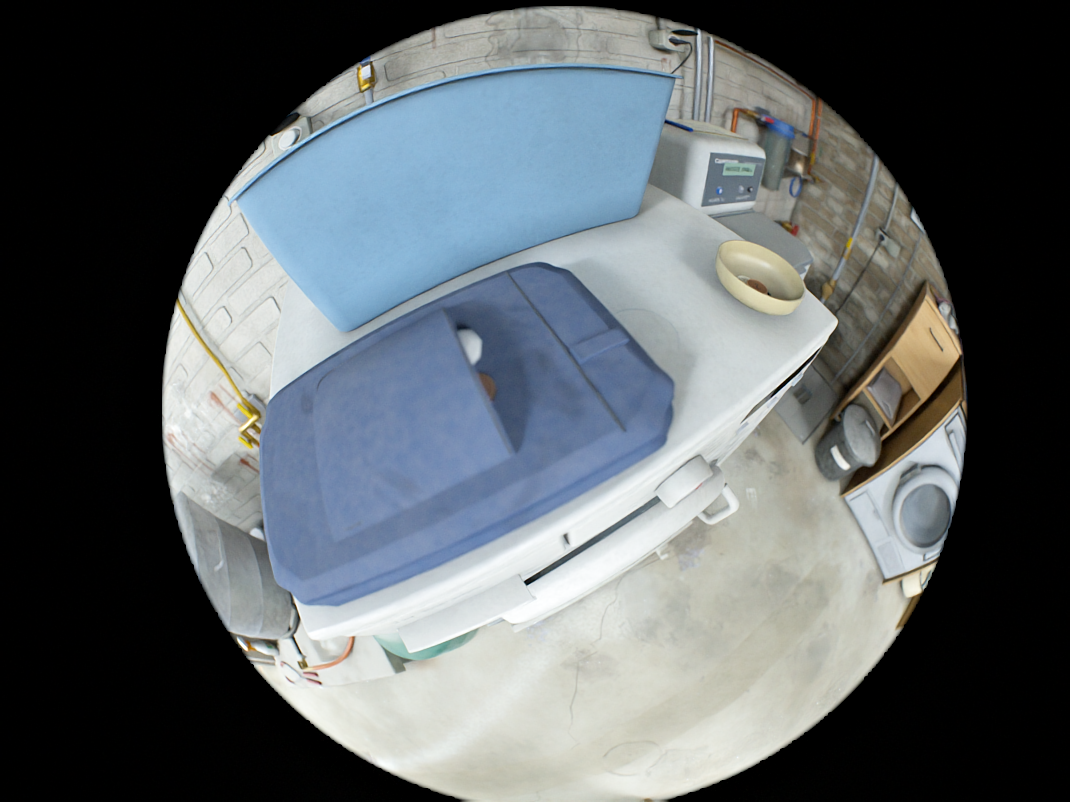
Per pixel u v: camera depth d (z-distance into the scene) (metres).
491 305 0.219
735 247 0.292
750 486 1.176
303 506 0.148
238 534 0.498
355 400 0.168
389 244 0.231
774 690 0.704
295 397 0.189
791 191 0.978
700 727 0.680
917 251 0.566
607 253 0.322
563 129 0.216
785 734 0.518
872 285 0.960
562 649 0.915
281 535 0.137
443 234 0.256
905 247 0.636
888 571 0.789
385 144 0.152
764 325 0.267
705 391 0.232
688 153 0.423
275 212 0.132
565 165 0.254
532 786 0.546
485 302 0.221
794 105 0.567
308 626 0.143
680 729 0.690
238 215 0.255
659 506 0.361
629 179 0.302
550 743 0.697
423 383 0.163
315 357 0.270
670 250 0.326
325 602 0.134
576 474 0.161
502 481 0.157
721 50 0.351
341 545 0.138
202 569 0.252
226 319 0.378
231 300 0.365
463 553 0.169
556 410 0.175
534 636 0.942
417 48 0.215
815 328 0.267
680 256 0.320
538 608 0.359
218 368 0.423
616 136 0.242
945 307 0.425
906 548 0.650
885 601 0.750
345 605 0.157
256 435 0.624
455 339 0.172
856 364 1.269
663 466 0.210
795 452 1.233
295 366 0.267
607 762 0.628
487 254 0.305
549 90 0.172
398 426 0.156
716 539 1.084
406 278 0.272
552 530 0.189
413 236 0.240
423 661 0.870
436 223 0.242
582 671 0.868
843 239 0.994
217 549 0.354
